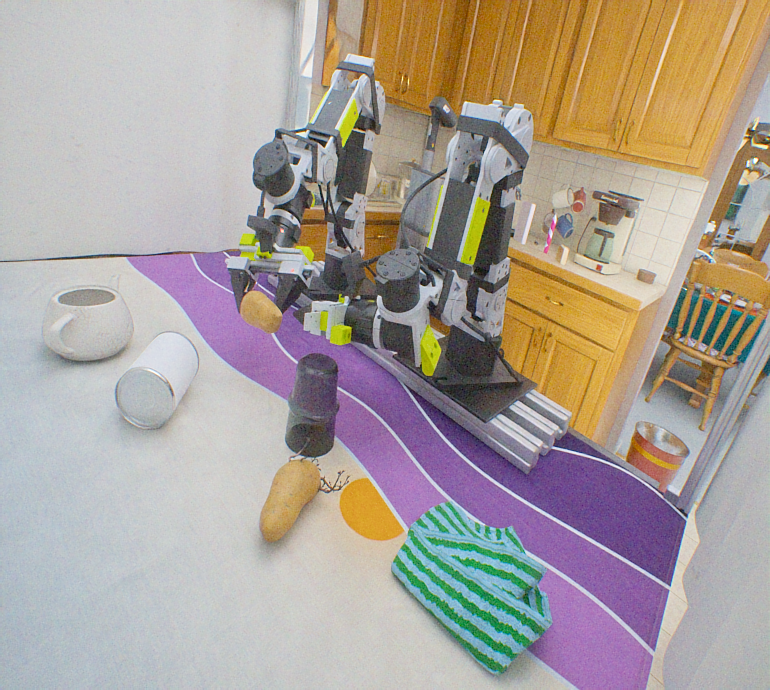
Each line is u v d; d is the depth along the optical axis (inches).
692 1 72.62
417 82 101.83
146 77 40.02
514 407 31.12
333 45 92.31
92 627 14.86
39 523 17.62
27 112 34.83
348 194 39.12
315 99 96.85
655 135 78.39
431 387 32.08
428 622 17.65
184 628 15.43
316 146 29.82
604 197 83.33
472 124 23.97
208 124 45.40
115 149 40.39
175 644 14.94
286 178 28.36
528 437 28.13
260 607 16.66
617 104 82.12
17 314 30.18
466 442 29.13
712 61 71.71
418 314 23.14
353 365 34.73
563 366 84.43
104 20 36.80
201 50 42.82
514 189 27.35
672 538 25.40
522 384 33.70
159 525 18.68
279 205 30.22
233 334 34.65
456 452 27.94
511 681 16.38
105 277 38.24
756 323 113.23
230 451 23.47
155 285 39.14
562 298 82.80
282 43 48.55
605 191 96.18
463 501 24.20
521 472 27.62
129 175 41.76
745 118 78.94
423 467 25.96
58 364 26.49
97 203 40.74
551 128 91.76
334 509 21.67
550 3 88.07
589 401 81.62
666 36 75.43
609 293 76.00
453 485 25.17
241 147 49.40
